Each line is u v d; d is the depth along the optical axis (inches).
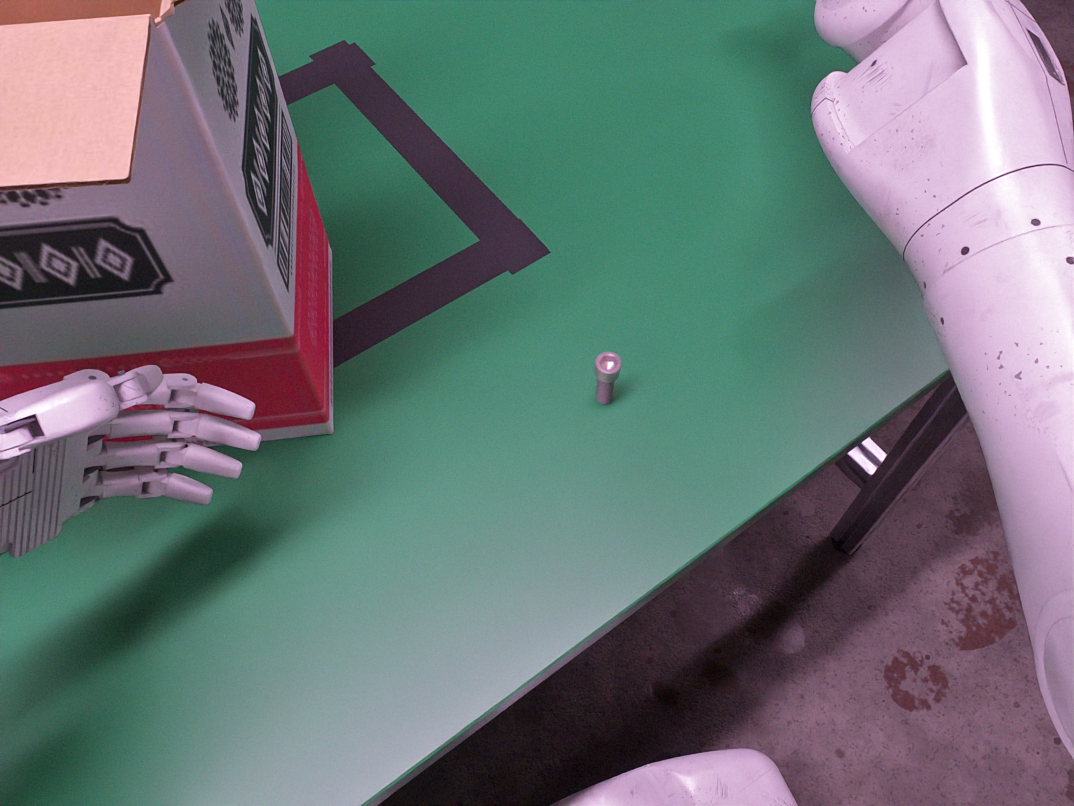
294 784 20.09
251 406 18.74
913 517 55.12
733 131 30.36
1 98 12.32
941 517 55.10
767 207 28.63
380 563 22.70
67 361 20.29
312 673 21.33
